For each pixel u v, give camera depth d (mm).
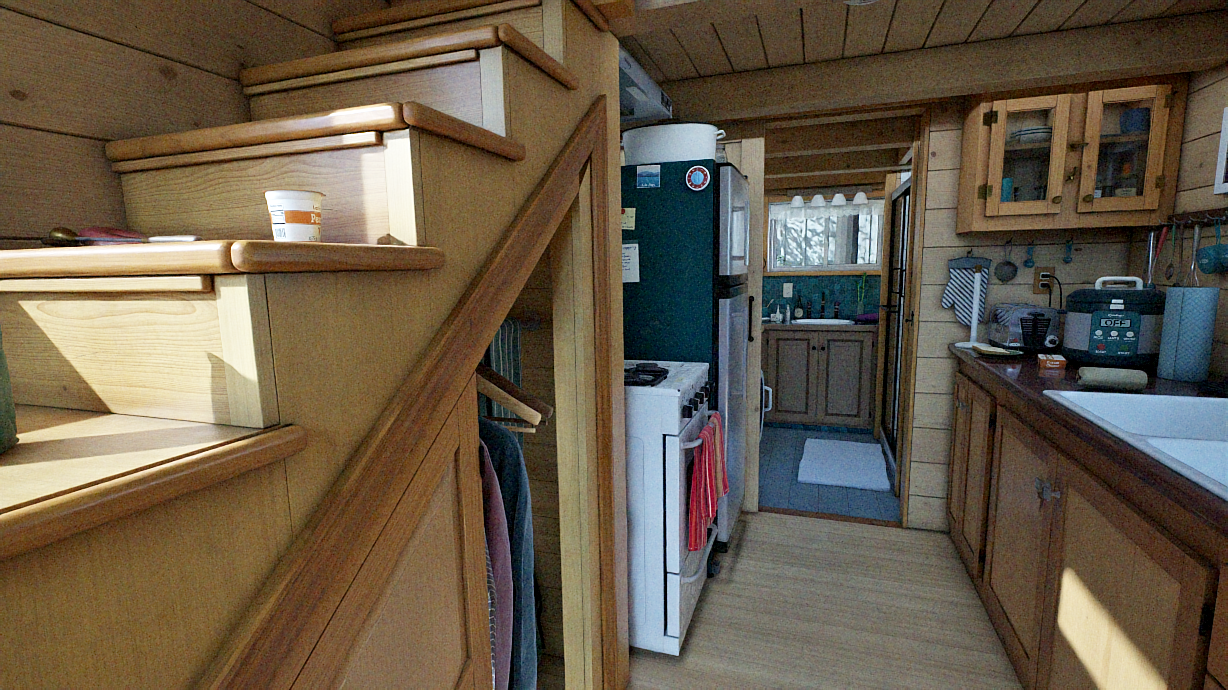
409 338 789
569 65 1254
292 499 619
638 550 1887
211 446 534
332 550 654
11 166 851
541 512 1803
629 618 1934
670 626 1893
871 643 1973
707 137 2215
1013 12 1756
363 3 1485
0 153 839
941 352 2658
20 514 392
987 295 2565
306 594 623
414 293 796
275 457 571
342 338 678
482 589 989
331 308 661
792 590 2302
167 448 527
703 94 2303
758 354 2883
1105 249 2400
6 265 656
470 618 957
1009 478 1879
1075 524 1399
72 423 624
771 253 4882
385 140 791
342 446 683
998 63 1967
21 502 407
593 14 1322
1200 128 1949
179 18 1065
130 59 992
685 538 1932
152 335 622
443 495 883
